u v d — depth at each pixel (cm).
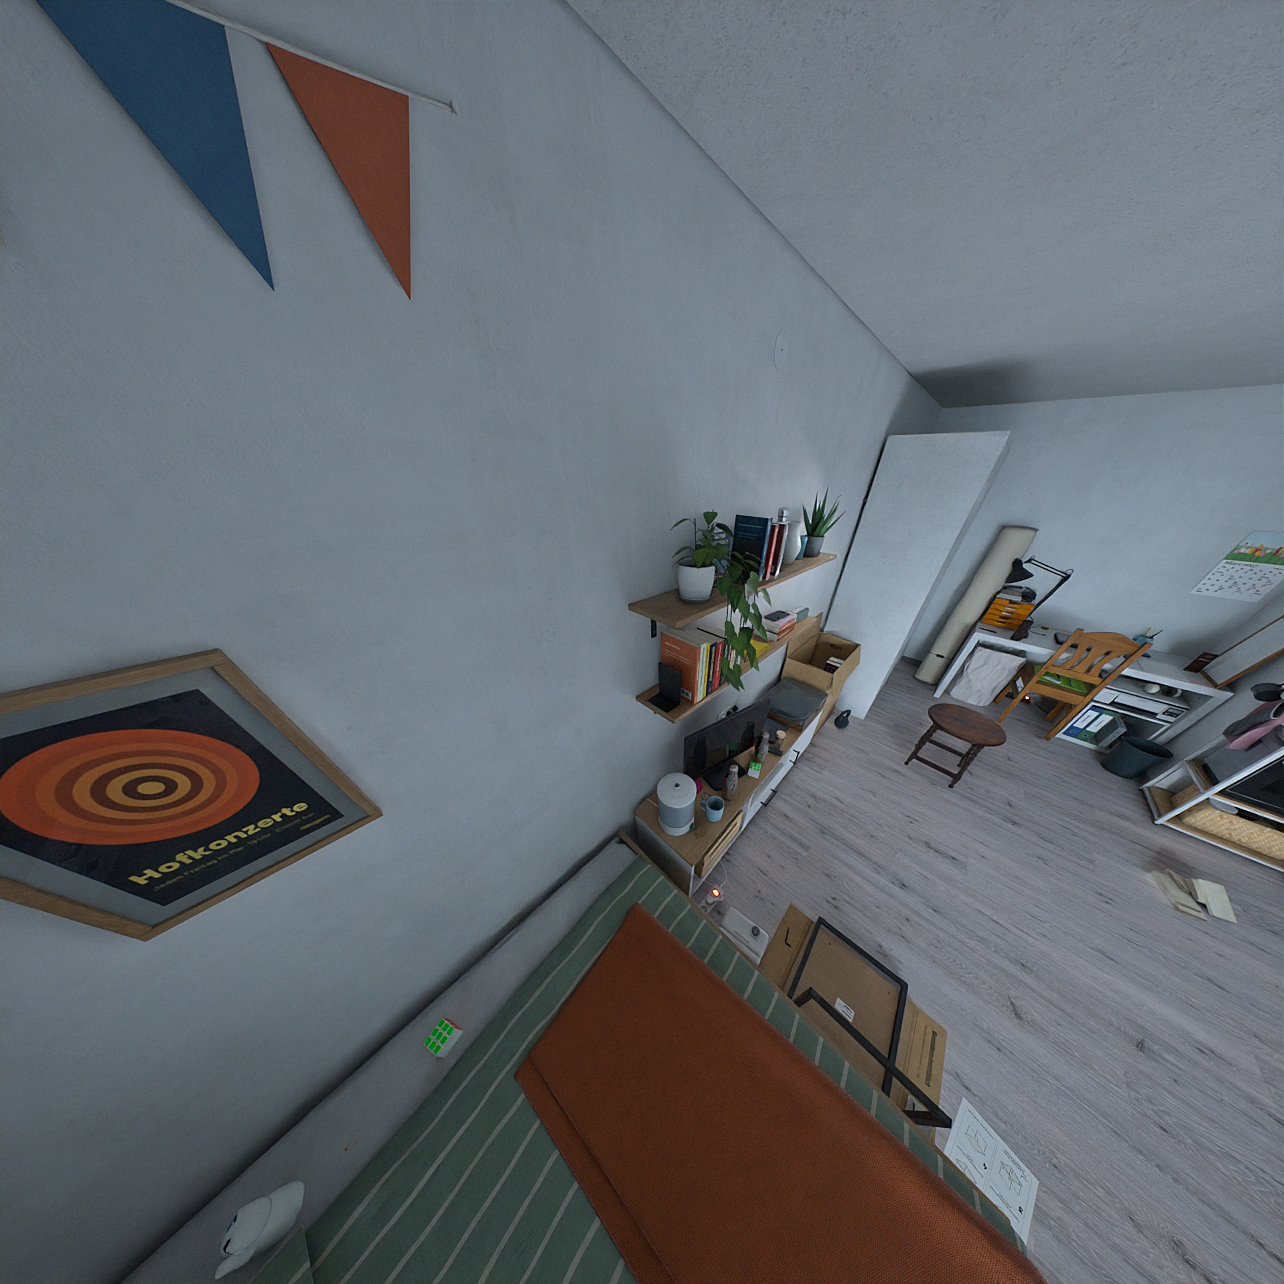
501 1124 75.5
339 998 77.8
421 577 55.9
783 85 50.1
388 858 72.5
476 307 47.5
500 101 41.6
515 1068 82.5
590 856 141.0
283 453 40.3
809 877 172.6
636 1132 74.1
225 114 30.0
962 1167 100.9
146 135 28.4
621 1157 71.3
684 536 101.3
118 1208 61.2
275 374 37.7
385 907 77.0
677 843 133.7
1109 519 242.9
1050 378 186.7
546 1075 80.6
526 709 83.7
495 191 44.3
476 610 64.7
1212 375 173.7
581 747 106.3
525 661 77.7
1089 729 257.5
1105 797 221.6
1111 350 145.3
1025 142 57.4
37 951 42.0
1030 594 276.1
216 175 30.8
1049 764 246.3
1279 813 172.1
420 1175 69.8
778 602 181.3
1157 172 62.2
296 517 43.1
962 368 174.4
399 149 37.1
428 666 62.4
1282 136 55.2
